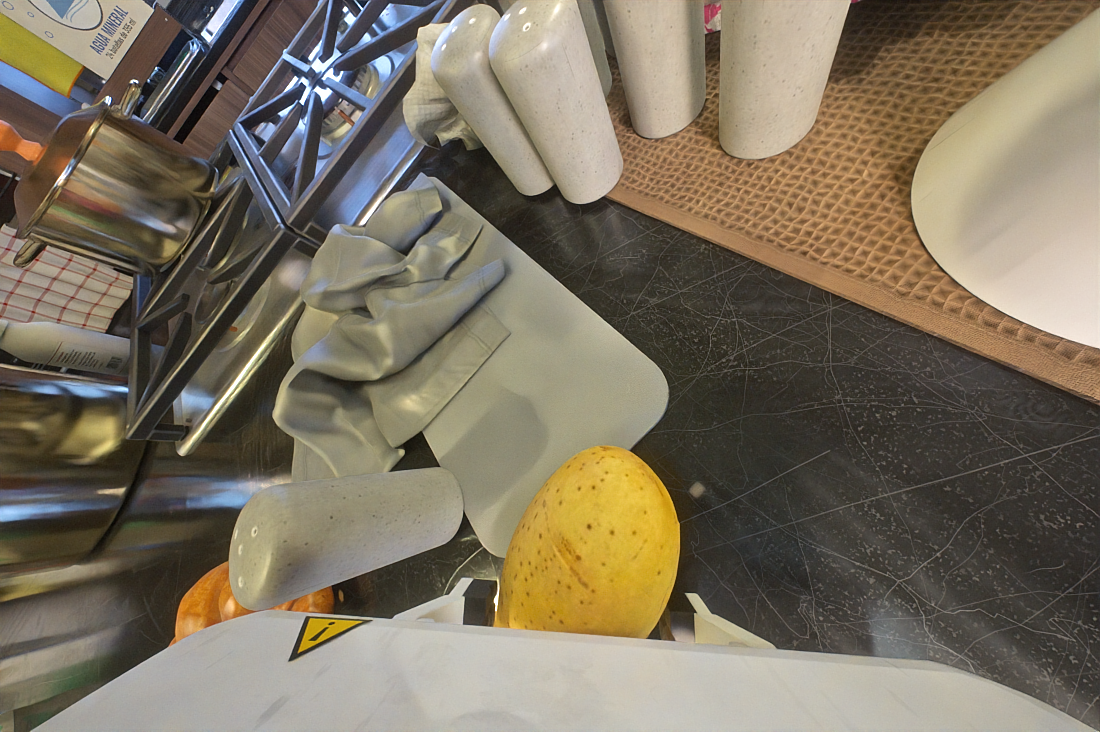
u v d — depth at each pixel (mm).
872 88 163
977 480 114
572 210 229
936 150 137
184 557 317
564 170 195
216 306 378
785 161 172
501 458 193
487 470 195
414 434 222
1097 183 92
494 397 208
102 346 503
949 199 126
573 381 187
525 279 225
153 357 519
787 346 150
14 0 990
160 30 1171
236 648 76
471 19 163
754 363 154
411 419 225
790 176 168
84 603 381
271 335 360
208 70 1251
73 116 375
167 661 71
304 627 84
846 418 134
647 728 60
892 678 74
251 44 1308
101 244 397
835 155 162
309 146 362
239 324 396
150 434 354
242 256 345
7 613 477
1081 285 102
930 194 133
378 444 238
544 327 207
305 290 270
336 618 89
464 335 223
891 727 62
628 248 201
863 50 171
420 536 167
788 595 127
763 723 62
